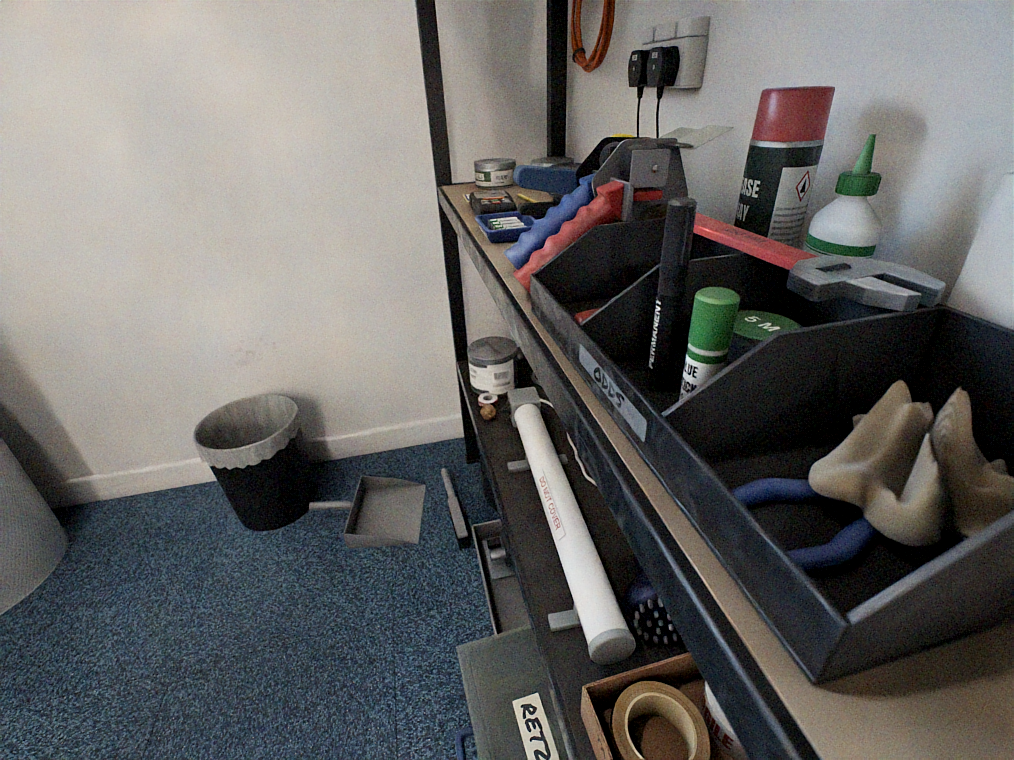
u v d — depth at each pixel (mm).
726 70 668
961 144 409
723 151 699
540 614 766
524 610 1210
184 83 1153
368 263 1452
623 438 336
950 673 198
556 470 916
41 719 1048
